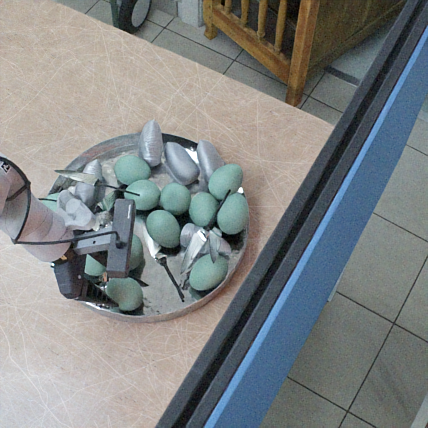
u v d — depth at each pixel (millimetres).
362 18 2334
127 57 1583
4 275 1310
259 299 533
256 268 538
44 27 1629
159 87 1540
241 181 1342
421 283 2095
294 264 540
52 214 1047
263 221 1377
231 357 503
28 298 1288
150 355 1239
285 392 1925
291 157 1453
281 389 1929
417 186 2267
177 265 1324
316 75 2493
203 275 1259
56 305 1282
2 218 1001
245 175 1429
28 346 1242
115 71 1562
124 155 1446
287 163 1445
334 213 565
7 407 1185
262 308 522
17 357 1231
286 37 2373
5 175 950
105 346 1245
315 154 1458
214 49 2546
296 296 597
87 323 1266
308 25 2067
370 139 600
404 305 2059
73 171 1365
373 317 2039
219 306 1288
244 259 1336
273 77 2484
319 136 1481
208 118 1499
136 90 1535
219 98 1527
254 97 1530
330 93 2453
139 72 1561
